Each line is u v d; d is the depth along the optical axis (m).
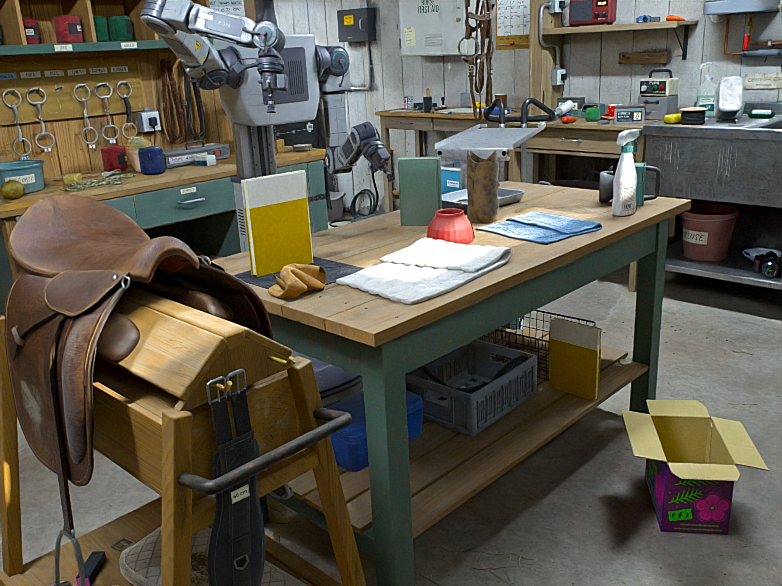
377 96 5.729
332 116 2.541
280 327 1.820
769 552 1.997
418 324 1.563
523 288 1.932
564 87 4.617
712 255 3.824
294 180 1.874
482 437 2.183
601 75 4.430
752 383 2.946
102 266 1.378
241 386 1.260
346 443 2.007
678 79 3.973
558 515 2.196
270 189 1.835
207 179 3.247
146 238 1.606
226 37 1.857
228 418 1.218
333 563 2.041
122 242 1.529
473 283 1.740
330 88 2.498
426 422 2.286
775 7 3.646
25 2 3.049
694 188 3.602
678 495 2.051
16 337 1.405
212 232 3.606
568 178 4.767
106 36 3.189
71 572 1.795
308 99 2.427
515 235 2.123
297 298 1.699
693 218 3.797
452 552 2.061
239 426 1.236
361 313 1.582
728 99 3.588
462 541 2.104
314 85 2.444
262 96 2.323
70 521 1.393
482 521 2.187
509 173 4.406
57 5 3.140
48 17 3.123
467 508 2.251
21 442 2.778
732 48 3.892
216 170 3.272
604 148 3.945
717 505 2.043
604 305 3.872
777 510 2.168
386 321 1.529
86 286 1.338
